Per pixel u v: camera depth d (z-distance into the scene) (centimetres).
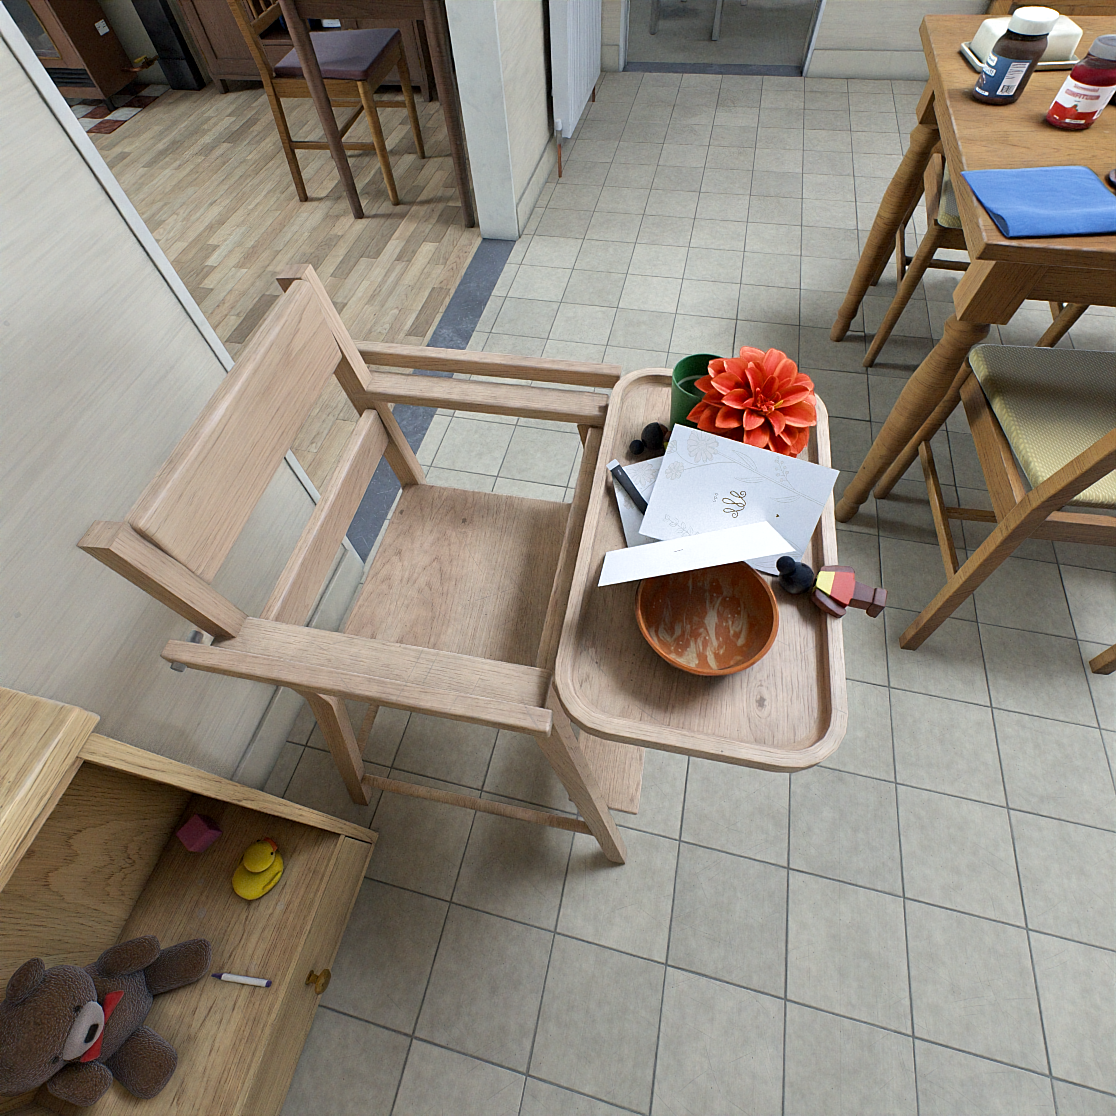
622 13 282.8
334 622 136.0
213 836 92.7
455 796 99.7
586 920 104.4
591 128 270.2
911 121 256.3
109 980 74.9
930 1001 95.7
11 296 60.9
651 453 61.4
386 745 123.1
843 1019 95.1
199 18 288.6
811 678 47.6
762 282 200.8
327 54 213.7
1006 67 96.4
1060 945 98.7
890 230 151.1
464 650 73.0
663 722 46.3
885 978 97.6
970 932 100.4
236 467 52.4
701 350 184.0
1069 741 115.9
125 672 82.9
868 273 162.0
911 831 109.1
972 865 105.6
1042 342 155.4
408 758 121.4
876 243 154.8
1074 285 87.5
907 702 121.8
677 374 57.9
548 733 46.5
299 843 92.8
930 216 147.9
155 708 89.4
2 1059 62.1
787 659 48.6
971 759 115.2
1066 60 105.8
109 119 305.8
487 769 119.6
